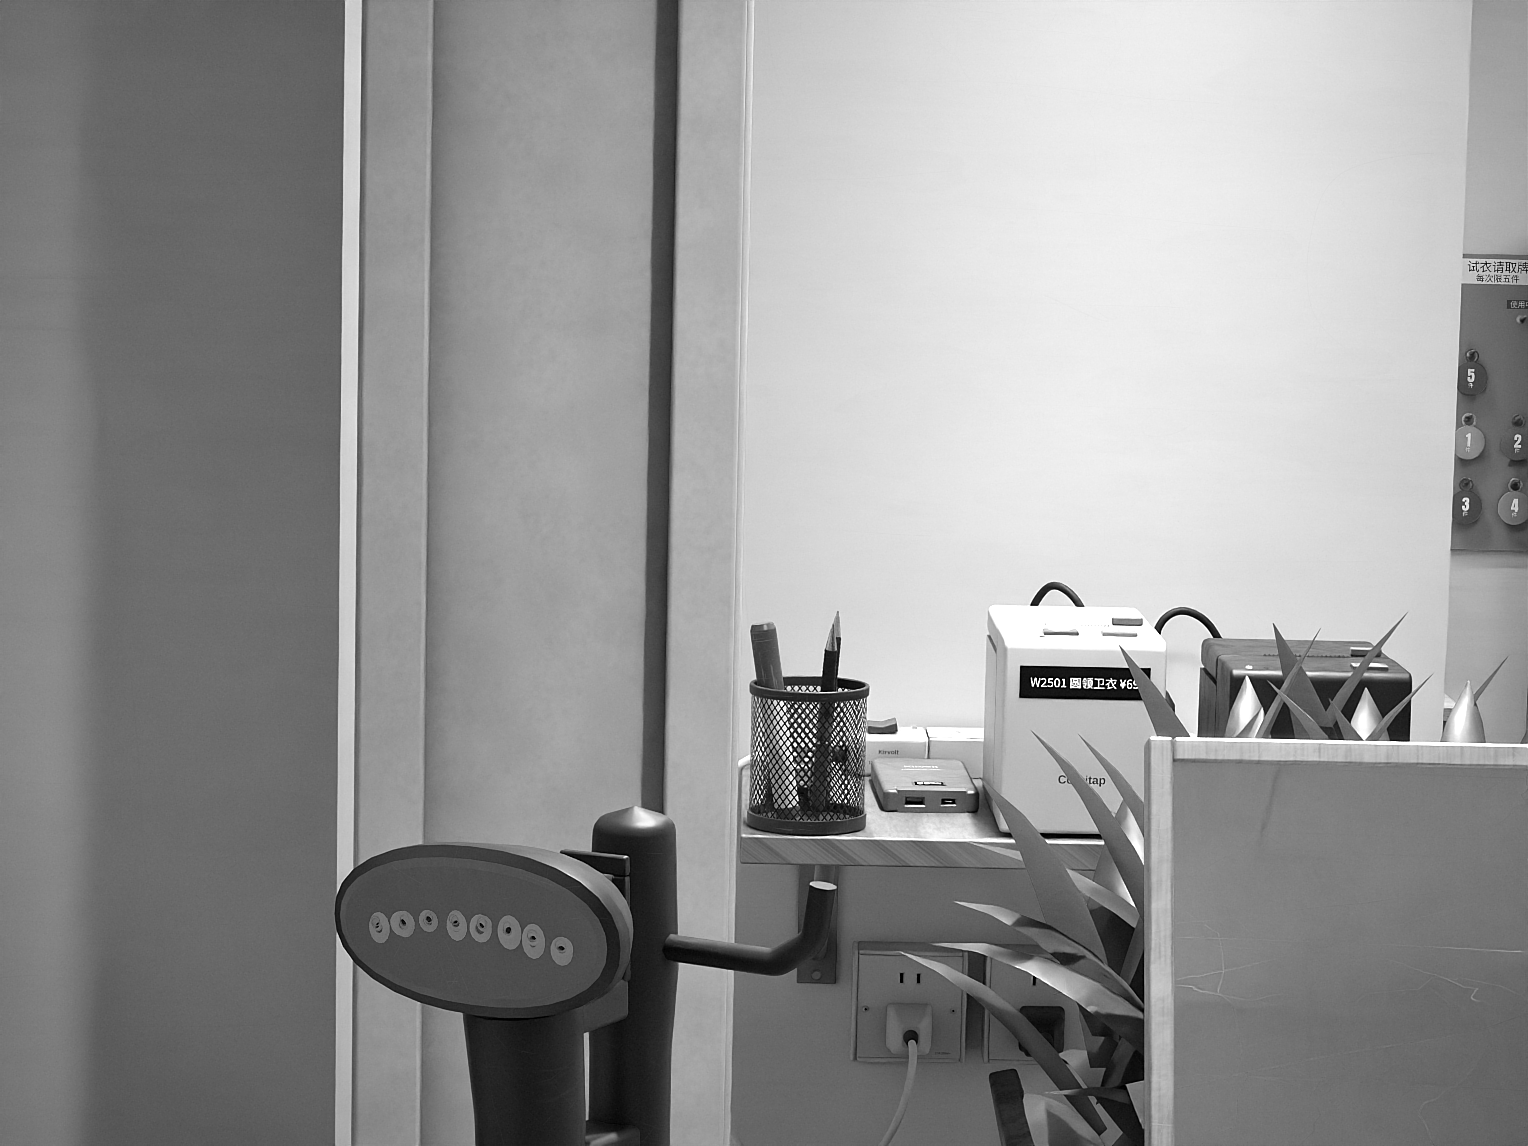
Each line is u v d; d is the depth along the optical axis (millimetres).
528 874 1250
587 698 2156
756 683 2573
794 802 2565
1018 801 2539
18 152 2278
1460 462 7578
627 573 2149
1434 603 2827
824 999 2860
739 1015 2861
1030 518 2818
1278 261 2797
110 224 2283
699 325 2112
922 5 2774
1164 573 2824
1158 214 2793
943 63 2779
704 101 2098
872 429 2810
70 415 2296
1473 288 7538
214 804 2324
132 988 2338
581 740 2159
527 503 2141
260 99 2275
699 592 2129
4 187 2280
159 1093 2345
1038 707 2532
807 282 2797
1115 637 2544
